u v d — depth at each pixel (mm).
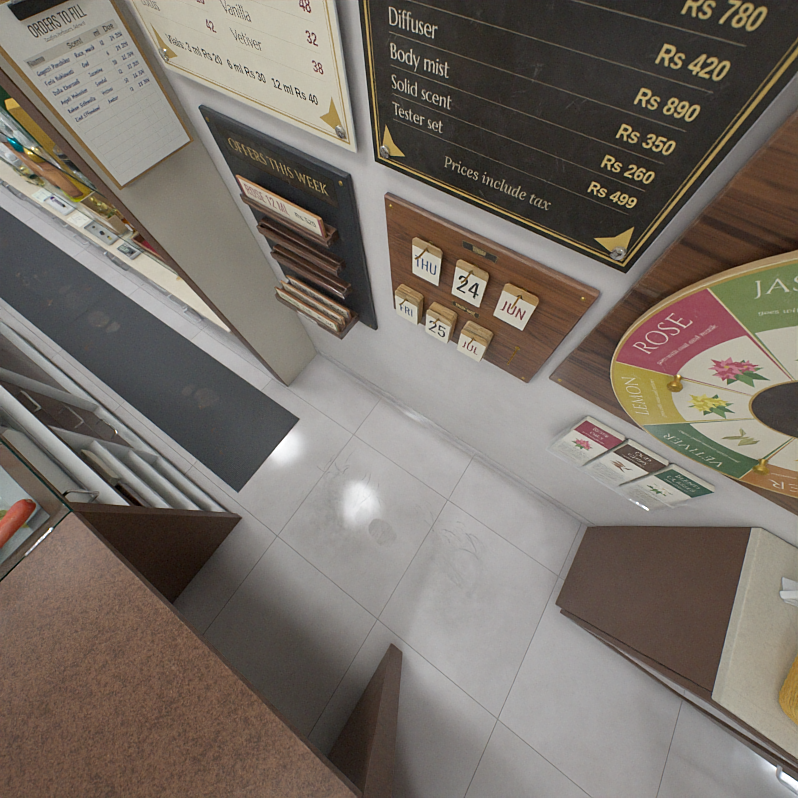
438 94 428
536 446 1188
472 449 1664
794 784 1223
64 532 771
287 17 462
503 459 1523
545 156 413
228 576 1493
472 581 1483
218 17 526
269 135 704
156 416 1790
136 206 826
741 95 287
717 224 370
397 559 1519
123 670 670
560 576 1490
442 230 613
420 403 1579
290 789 601
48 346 1970
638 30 291
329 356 1849
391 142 524
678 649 808
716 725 1289
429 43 389
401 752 1259
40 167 1193
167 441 1740
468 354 847
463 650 1384
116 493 1012
